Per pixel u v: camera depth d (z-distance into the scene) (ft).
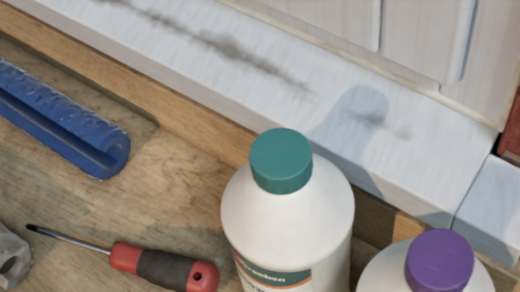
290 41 1.696
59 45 2.340
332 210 1.401
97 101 2.430
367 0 1.358
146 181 2.221
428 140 1.509
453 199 1.442
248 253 1.422
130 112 2.385
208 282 1.900
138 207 2.171
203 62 1.721
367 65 1.608
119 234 2.125
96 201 2.200
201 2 1.808
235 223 1.431
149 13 1.827
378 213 1.826
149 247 2.089
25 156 2.332
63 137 2.302
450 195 1.447
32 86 2.282
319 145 1.568
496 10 1.235
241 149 2.058
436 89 1.534
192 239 2.088
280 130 1.338
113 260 1.992
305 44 1.684
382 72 1.592
